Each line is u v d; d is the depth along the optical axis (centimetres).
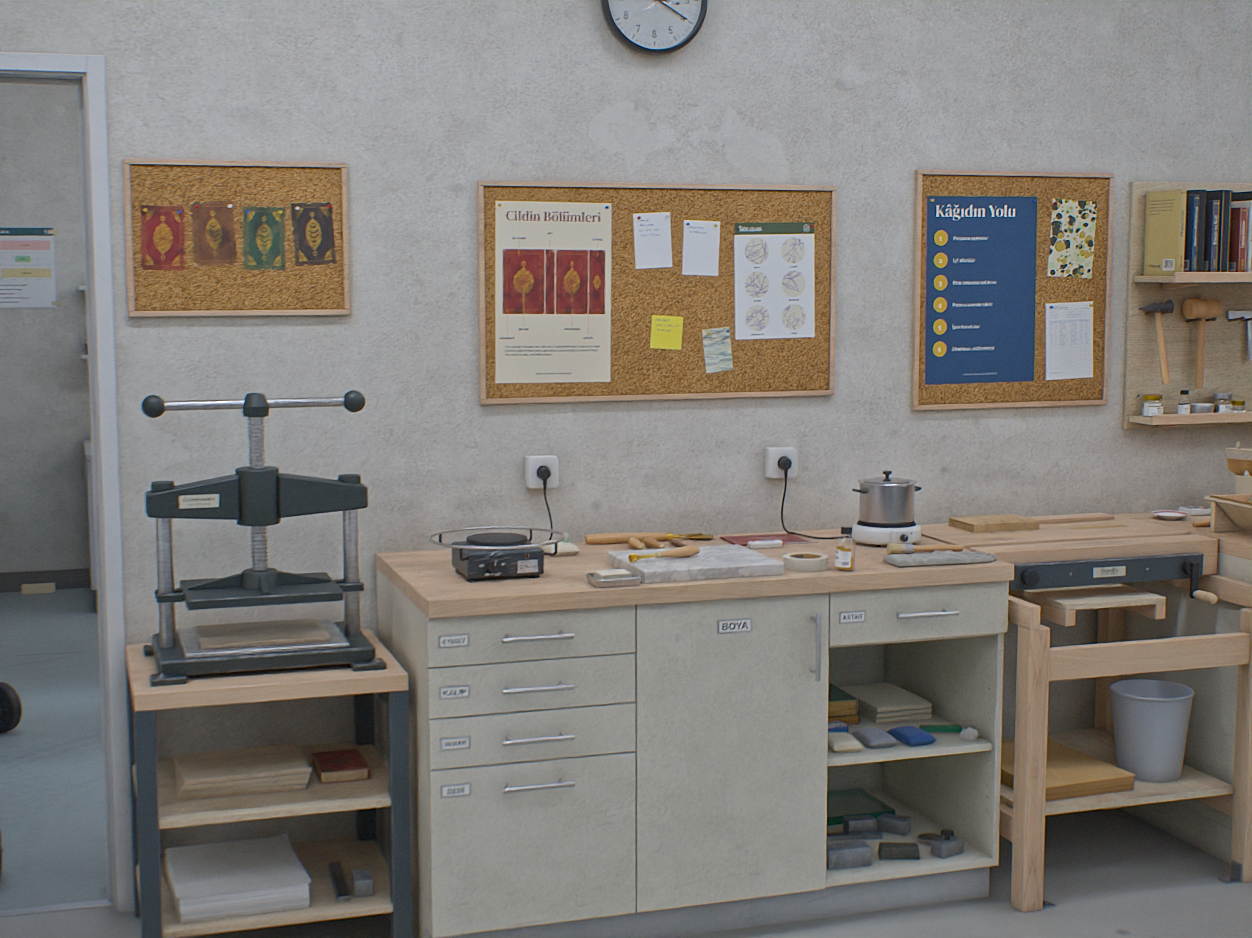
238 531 442.3
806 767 424.9
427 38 443.7
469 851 399.7
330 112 438.0
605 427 470.3
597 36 457.7
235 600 400.6
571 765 405.4
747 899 431.0
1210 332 526.2
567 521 469.9
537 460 460.8
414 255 448.7
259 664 401.5
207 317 434.0
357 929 431.0
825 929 430.7
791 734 422.6
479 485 461.0
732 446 482.7
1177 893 455.3
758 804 421.9
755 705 418.7
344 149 440.1
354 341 446.3
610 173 462.9
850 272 488.3
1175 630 497.3
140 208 424.9
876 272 490.8
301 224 437.5
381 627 449.0
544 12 452.5
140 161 423.2
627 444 472.9
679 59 465.5
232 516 408.5
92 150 419.9
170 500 403.6
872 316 491.9
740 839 421.4
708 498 482.2
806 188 479.3
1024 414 511.0
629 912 414.2
